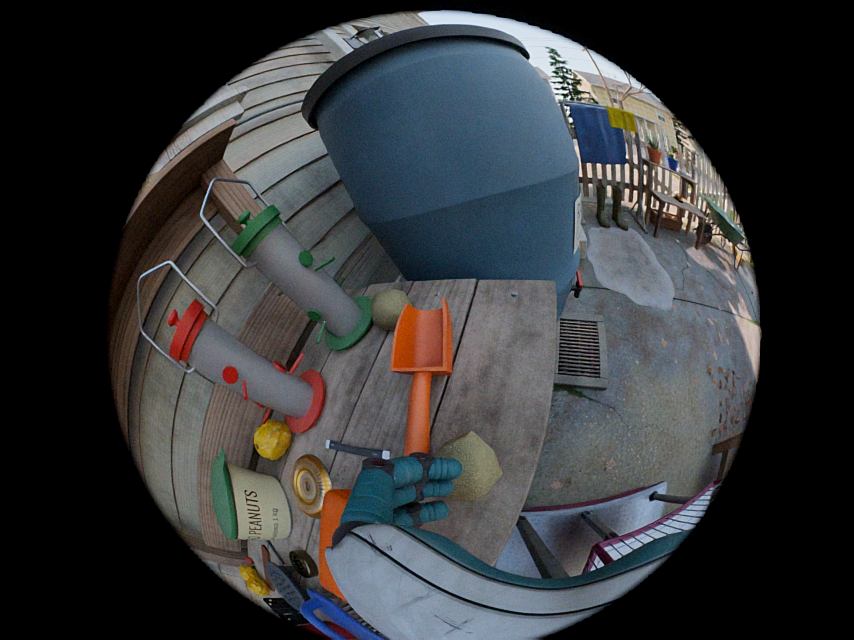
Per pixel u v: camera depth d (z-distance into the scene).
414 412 0.182
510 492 0.135
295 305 0.401
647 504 0.240
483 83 0.104
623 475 0.472
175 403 0.150
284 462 0.243
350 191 0.323
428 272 0.413
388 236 0.373
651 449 0.448
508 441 0.164
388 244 0.405
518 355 0.207
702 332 0.459
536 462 0.142
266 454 0.201
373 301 0.275
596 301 1.003
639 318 0.805
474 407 0.196
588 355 0.840
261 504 0.141
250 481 0.159
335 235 0.540
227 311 0.296
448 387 0.219
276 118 0.200
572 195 0.261
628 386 0.686
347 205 0.546
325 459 0.221
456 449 0.133
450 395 0.213
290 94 0.168
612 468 0.526
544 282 0.243
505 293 0.259
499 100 0.125
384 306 0.262
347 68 0.067
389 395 0.243
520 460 0.149
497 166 0.203
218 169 0.124
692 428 0.310
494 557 0.096
